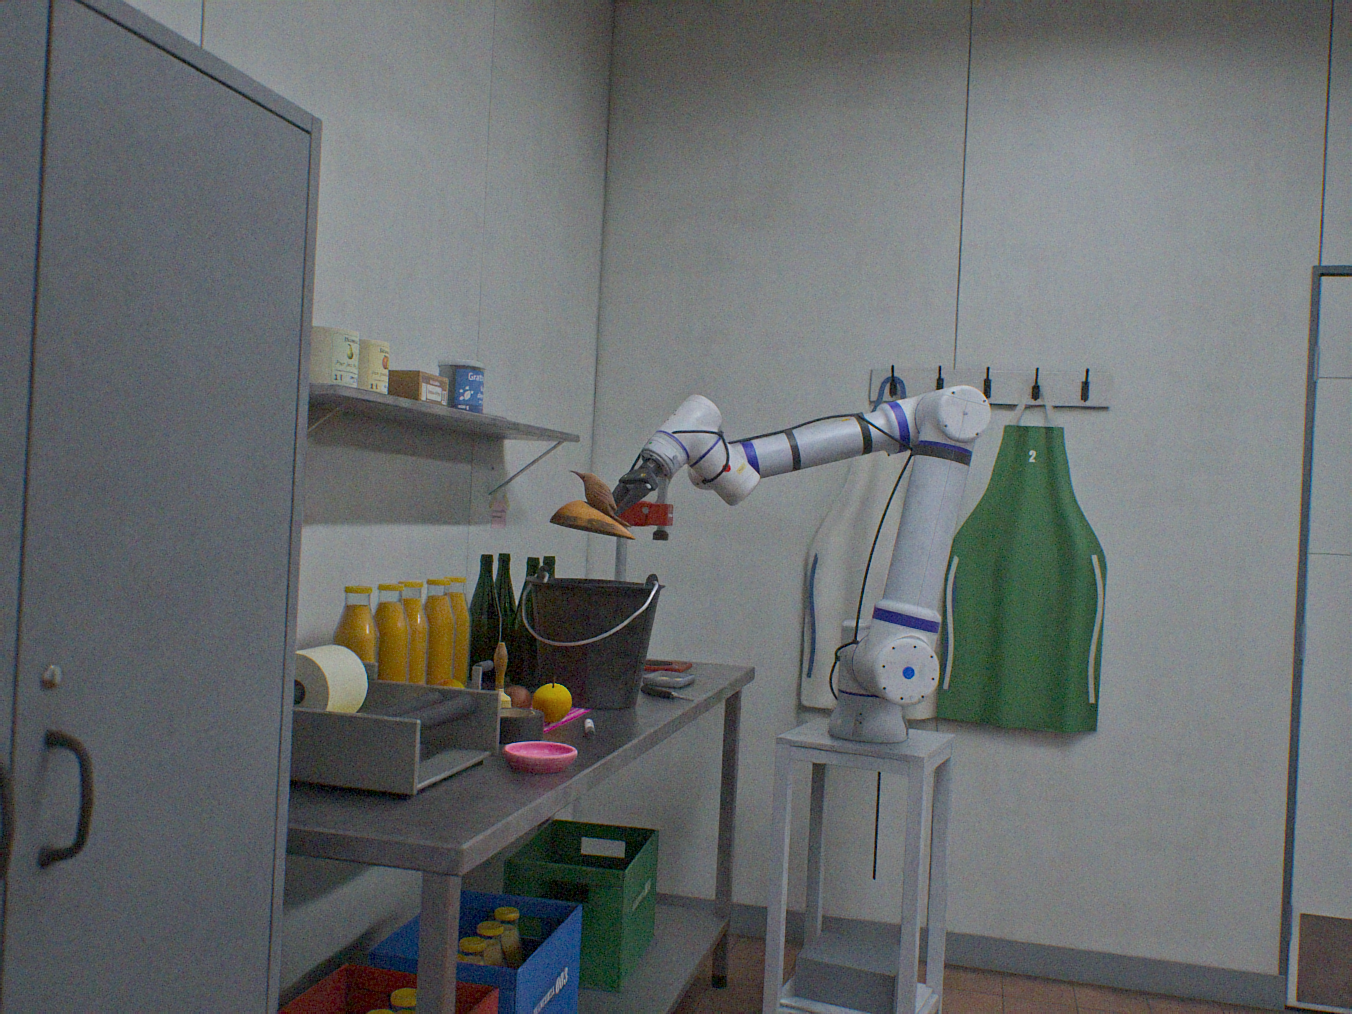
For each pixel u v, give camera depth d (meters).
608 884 2.859
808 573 3.784
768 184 3.878
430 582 2.656
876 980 2.922
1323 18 3.479
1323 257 3.469
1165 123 3.581
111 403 1.172
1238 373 3.520
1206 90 3.554
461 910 2.661
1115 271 3.610
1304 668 3.468
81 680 1.150
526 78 3.322
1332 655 3.450
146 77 1.198
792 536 3.841
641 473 2.704
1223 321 3.533
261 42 2.142
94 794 1.174
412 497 2.784
